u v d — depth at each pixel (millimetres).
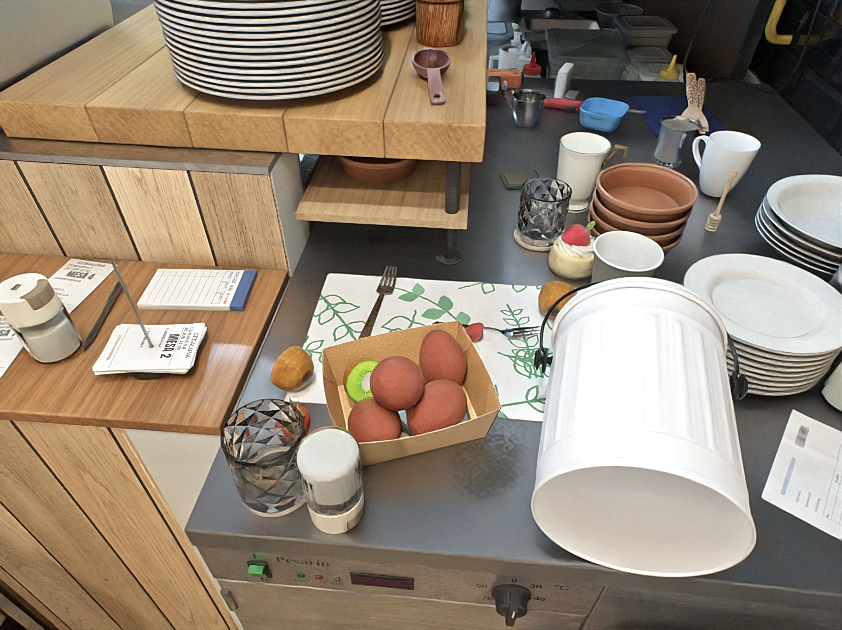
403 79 850
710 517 452
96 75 848
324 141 766
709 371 513
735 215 1013
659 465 426
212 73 734
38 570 1020
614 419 467
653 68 1765
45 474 784
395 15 1003
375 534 567
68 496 823
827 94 1255
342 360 688
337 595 651
